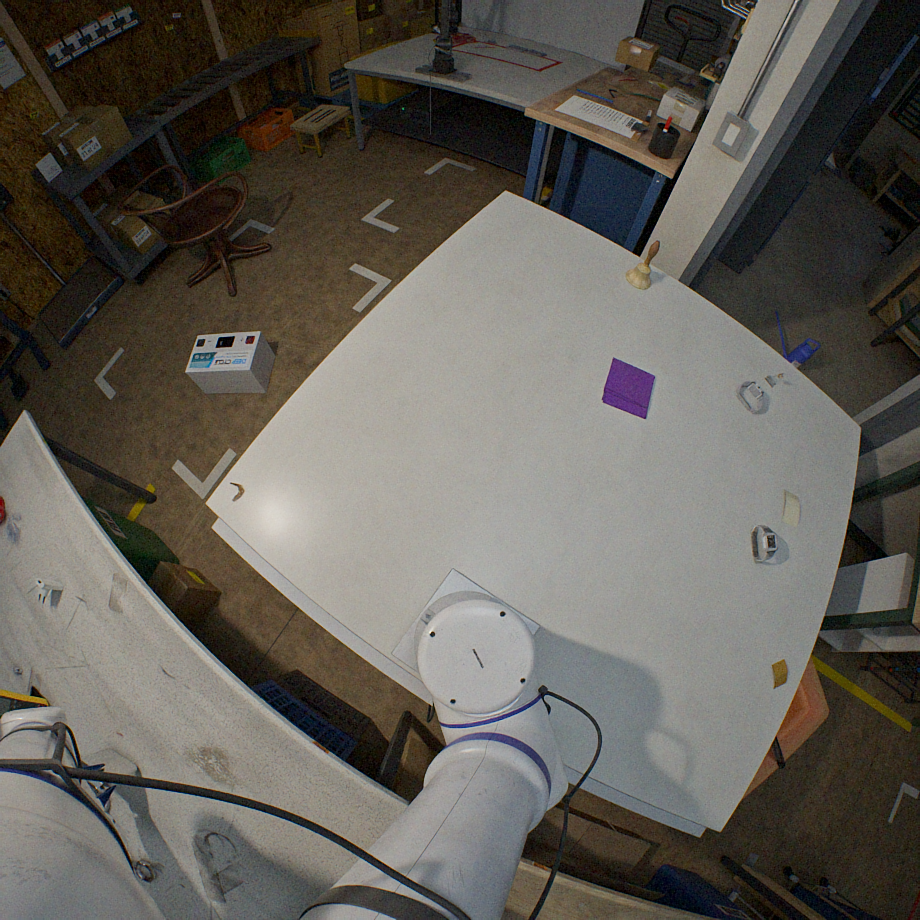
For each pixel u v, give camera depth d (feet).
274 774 2.017
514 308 3.467
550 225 3.877
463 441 3.046
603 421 3.140
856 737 4.090
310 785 2.012
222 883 1.656
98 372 5.877
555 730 2.393
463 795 1.069
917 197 9.121
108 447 5.411
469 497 2.912
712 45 10.190
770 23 1.511
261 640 4.658
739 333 3.544
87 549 2.408
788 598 2.690
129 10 3.672
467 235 3.766
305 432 3.031
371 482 2.923
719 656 2.552
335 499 2.874
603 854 3.470
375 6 6.943
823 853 3.387
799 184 4.730
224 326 6.185
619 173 4.827
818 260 7.740
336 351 3.271
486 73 5.588
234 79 5.760
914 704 4.162
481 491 2.928
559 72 5.826
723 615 2.656
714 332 3.519
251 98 7.708
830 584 2.722
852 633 4.399
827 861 3.315
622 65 6.142
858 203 9.651
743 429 3.179
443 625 1.720
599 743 1.656
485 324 3.397
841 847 3.375
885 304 6.846
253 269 6.620
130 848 1.644
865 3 1.115
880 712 4.192
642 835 3.846
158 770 1.921
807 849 3.462
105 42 3.845
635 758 2.310
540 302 3.503
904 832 3.260
